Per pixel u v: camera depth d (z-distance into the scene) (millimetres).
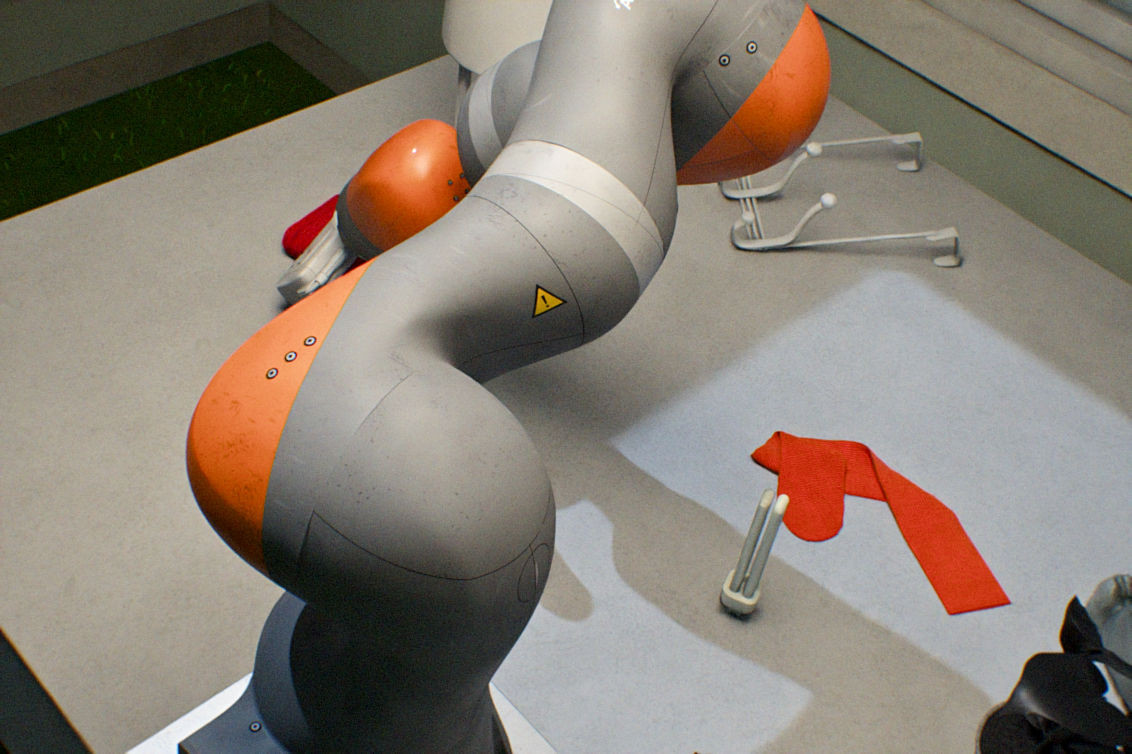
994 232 1780
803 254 1698
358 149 1728
